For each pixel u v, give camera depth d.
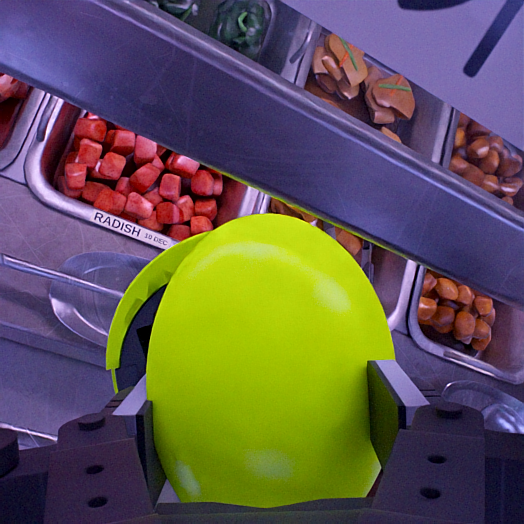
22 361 0.438
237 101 0.070
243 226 0.137
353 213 0.081
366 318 0.149
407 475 0.066
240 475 0.117
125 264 0.425
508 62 0.074
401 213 0.082
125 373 0.174
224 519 0.069
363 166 0.077
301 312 0.131
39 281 0.402
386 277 0.566
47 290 0.403
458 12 0.070
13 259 0.372
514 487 0.090
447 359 0.554
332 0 0.067
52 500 0.064
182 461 0.114
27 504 0.092
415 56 0.072
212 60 0.067
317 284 0.138
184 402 0.115
